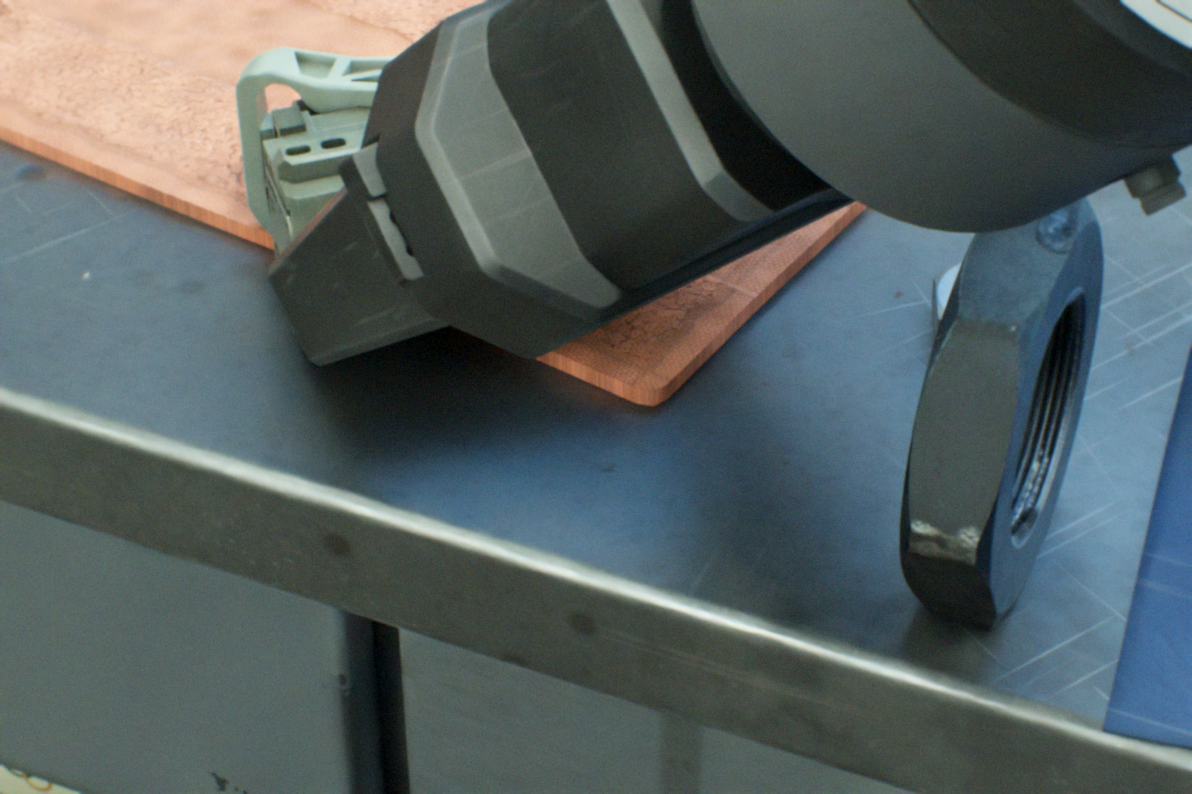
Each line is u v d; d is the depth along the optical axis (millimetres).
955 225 479
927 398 515
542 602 572
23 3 698
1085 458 585
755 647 555
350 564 588
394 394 602
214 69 678
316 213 583
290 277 574
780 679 557
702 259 527
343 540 585
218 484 591
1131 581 560
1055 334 559
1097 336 612
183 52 683
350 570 589
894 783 562
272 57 611
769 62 461
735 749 626
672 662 567
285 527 590
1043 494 560
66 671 699
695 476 583
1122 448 587
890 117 454
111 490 605
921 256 632
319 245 563
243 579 653
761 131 490
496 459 587
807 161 471
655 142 489
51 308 623
